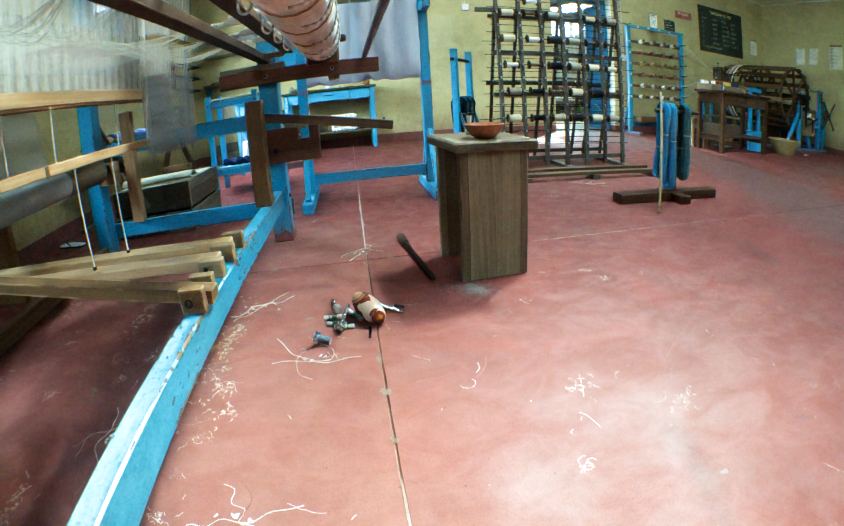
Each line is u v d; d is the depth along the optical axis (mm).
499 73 2955
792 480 488
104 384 884
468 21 5463
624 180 2781
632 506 547
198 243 1058
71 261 996
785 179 2867
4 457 577
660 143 2033
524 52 2964
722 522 468
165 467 655
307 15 669
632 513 534
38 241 2011
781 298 1068
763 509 461
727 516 475
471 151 1238
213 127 1785
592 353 964
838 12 4258
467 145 1230
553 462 667
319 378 947
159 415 508
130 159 1706
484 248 1377
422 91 2501
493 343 1048
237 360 1017
